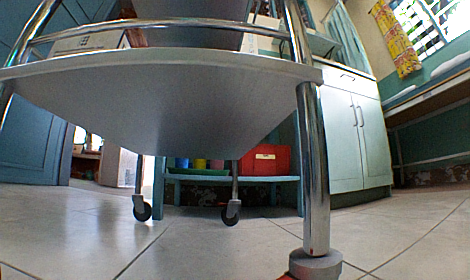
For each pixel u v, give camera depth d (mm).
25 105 537
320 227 107
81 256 183
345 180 760
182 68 120
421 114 1030
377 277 160
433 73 653
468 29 529
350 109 877
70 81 110
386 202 693
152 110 192
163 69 119
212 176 644
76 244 214
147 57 109
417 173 1121
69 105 155
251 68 124
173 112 201
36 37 99
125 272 188
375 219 450
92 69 103
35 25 100
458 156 680
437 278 99
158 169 600
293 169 971
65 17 711
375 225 391
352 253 260
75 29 111
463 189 444
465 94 593
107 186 1692
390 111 1034
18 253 106
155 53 111
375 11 1406
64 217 325
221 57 120
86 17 931
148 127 256
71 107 161
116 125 241
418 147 1131
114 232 344
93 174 2311
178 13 415
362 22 1770
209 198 1045
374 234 326
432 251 156
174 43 534
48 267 118
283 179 694
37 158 645
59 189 734
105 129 261
